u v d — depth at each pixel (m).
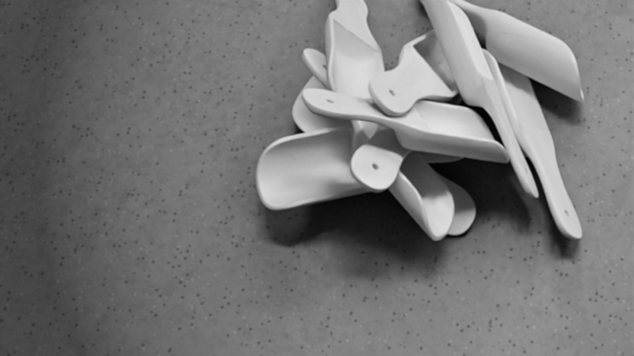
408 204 0.659
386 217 0.701
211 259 0.692
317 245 0.695
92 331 0.678
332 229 0.698
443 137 0.650
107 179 0.711
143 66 0.737
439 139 0.650
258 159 0.715
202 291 0.686
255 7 0.751
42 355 0.673
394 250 0.693
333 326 0.678
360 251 0.693
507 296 0.683
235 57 0.739
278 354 0.672
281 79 0.733
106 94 0.731
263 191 0.683
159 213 0.703
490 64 0.707
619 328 0.676
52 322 0.680
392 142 0.661
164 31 0.746
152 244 0.696
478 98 0.677
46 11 0.751
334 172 0.694
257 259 0.692
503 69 0.732
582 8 0.749
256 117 0.724
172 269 0.690
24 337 0.677
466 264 0.690
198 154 0.716
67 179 0.711
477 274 0.688
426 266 0.690
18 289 0.687
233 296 0.684
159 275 0.689
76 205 0.705
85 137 0.721
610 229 0.697
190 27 0.747
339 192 0.678
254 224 0.700
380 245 0.695
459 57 0.678
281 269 0.690
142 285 0.687
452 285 0.686
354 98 0.649
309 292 0.685
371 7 0.751
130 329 0.678
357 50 0.706
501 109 0.688
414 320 0.678
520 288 0.685
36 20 0.749
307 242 0.696
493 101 0.677
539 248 0.693
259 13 0.750
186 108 0.727
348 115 0.634
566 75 0.701
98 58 0.739
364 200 0.705
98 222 0.701
